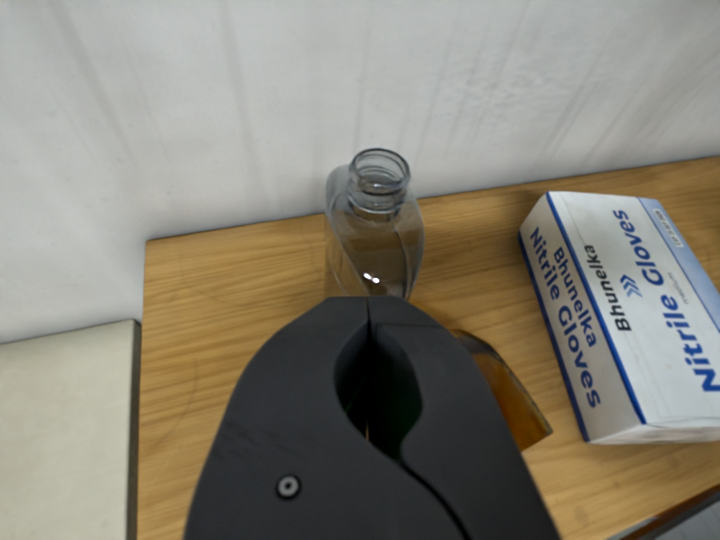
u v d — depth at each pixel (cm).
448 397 8.3
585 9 28.7
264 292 32.9
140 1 20.6
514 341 32.2
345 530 5.8
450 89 31.5
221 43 23.6
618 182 46.7
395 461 8.2
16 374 40.3
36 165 26.5
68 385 40.2
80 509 33.9
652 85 37.8
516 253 38.1
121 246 35.4
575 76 34.1
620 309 27.2
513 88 33.2
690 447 28.1
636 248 31.1
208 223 36.3
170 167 30.0
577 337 28.9
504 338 32.3
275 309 32.0
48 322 41.6
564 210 33.0
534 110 36.2
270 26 23.6
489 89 32.6
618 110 39.6
